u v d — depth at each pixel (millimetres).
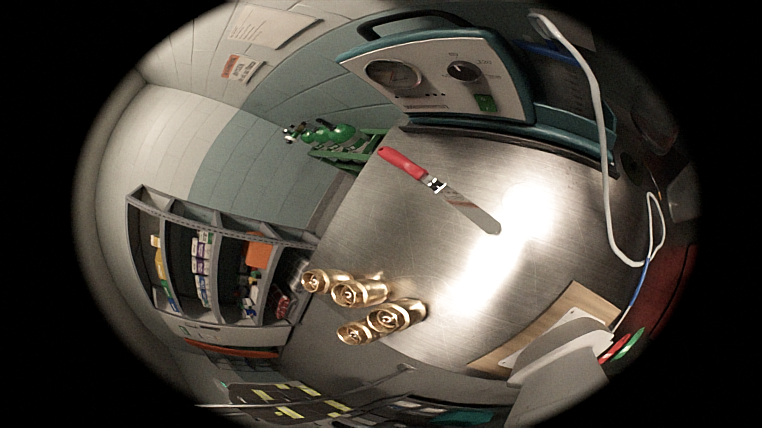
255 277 1143
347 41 203
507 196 214
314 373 1200
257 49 160
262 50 179
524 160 211
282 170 1360
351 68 166
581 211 150
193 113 544
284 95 605
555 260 156
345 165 1147
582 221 147
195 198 898
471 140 262
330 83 466
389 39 92
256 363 1418
